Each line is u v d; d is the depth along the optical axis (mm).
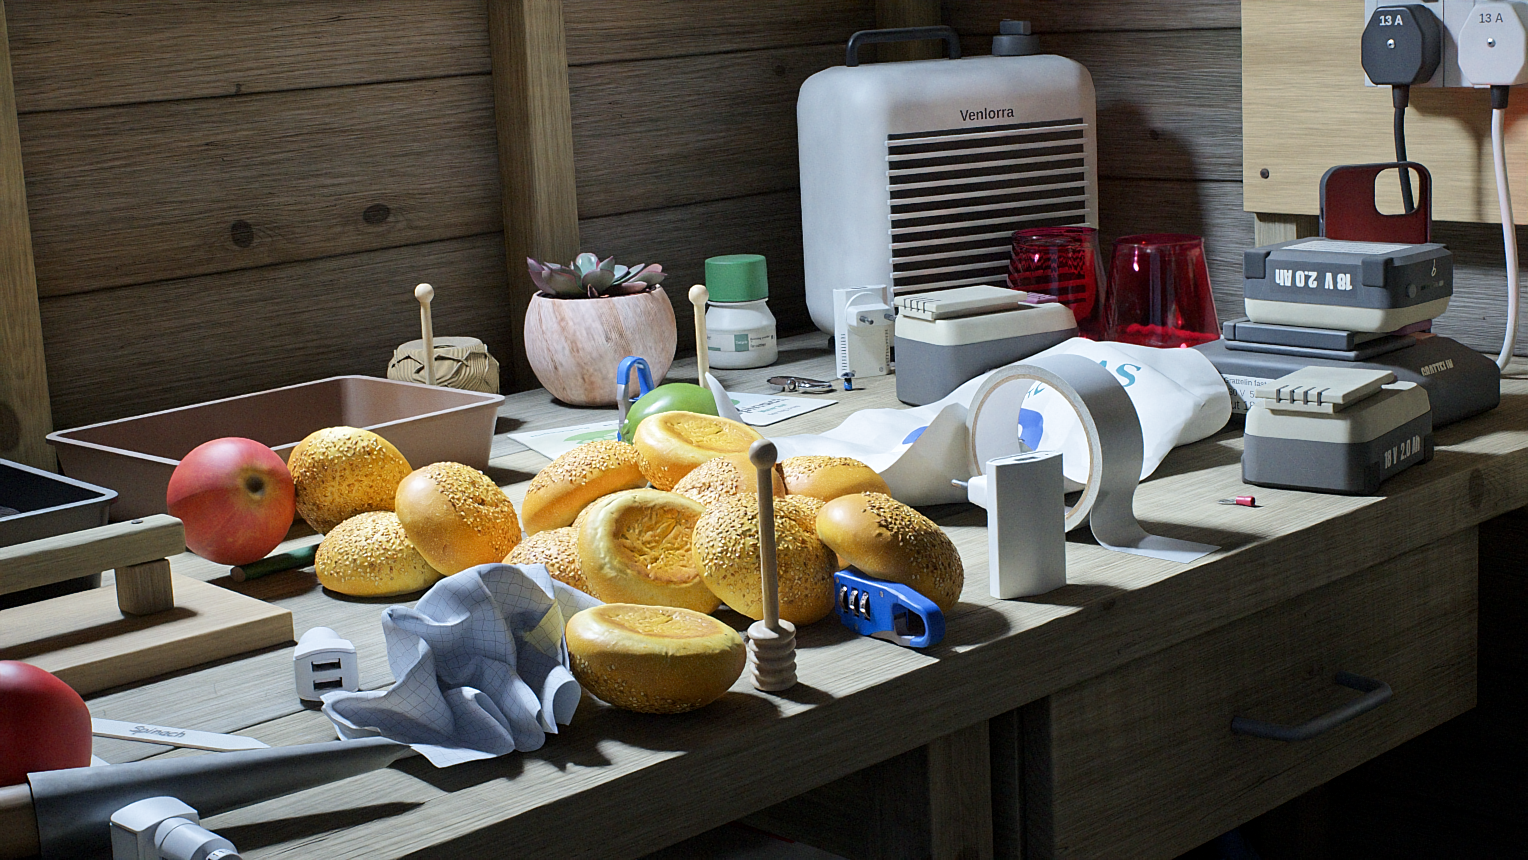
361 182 1652
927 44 1998
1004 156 1753
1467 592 1345
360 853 817
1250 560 1167
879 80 1712
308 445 1210
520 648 977
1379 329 1389
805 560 1057
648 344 1620
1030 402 1398
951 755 1064
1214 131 1823
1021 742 1099
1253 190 1738
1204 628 1144
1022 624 1053
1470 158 1604
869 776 1083
